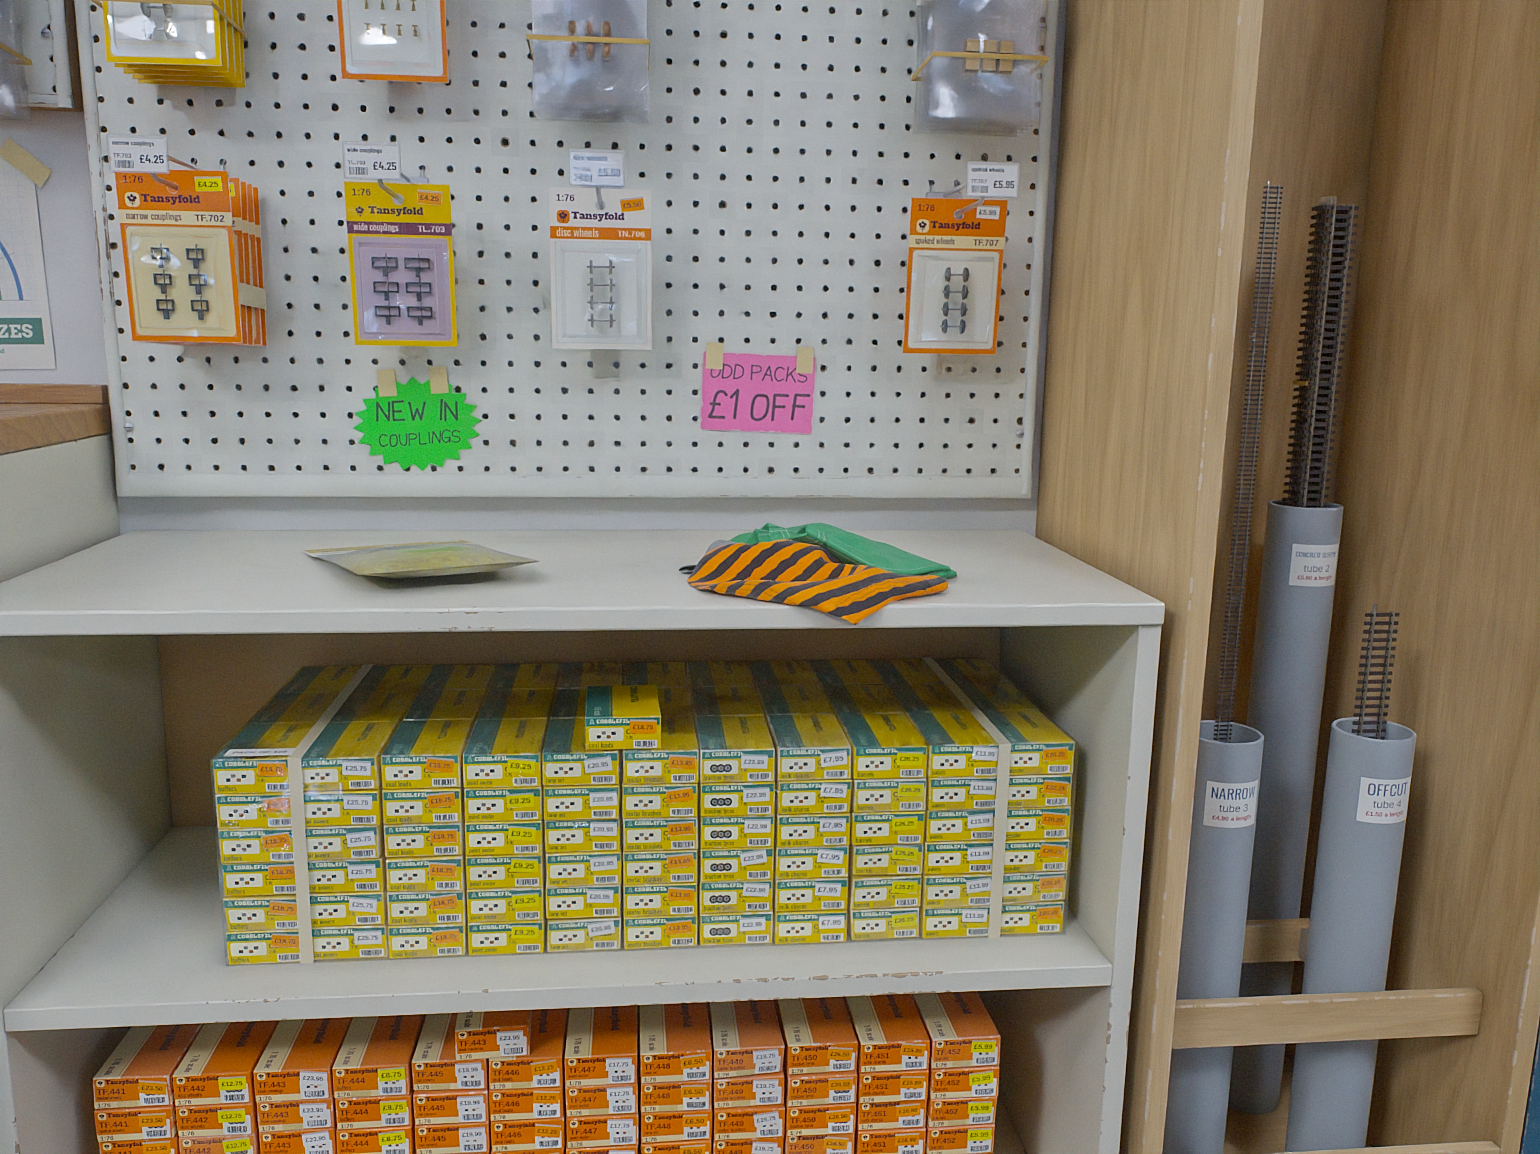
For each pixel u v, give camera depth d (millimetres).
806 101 1167
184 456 1171
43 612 858
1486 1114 1089
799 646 1287
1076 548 1178
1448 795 1138
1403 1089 1207
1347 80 1234
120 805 1128
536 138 1148
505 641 1253
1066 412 1203
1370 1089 1150
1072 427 1187
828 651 1291
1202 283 915
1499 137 1066
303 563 1044
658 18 1139
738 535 1119
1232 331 902
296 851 970
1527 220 1033
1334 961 1124
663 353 1199
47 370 1167
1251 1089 1306
